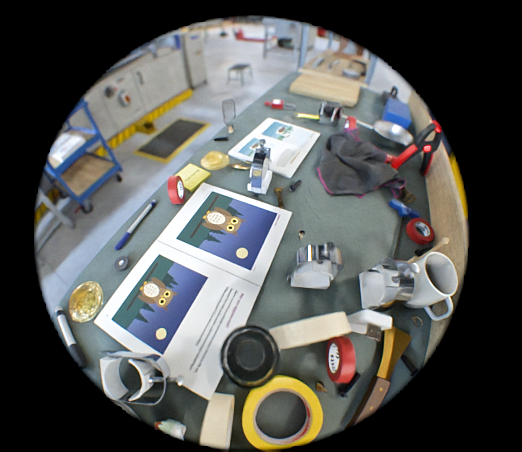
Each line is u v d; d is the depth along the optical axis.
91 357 0.272
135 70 1.904
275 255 0.380
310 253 0.269
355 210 0.443
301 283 0.329
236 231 0.404
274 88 0.846
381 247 0.390
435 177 0.456
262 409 0.246
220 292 0.333
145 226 0.418
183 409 0.243
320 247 0.269
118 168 1.637
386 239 0.400
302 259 0.273
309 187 0.483
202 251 0.379
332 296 0.336
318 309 0.324
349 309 0.323
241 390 0.260
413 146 0.457
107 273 0.356
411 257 0.376
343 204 0.453
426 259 0.299
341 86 0.808
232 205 0.443
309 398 0.235
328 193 0.472
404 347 0.275
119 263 0.360
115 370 0.249
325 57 1.288
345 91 0.773
